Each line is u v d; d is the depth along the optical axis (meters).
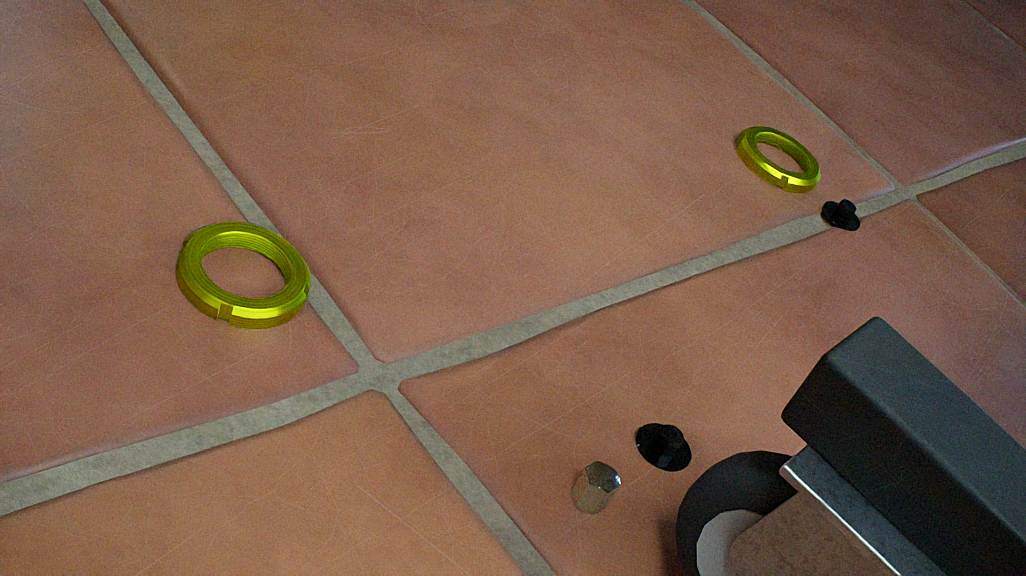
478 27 0.684
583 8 0.752
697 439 0.494
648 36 0.756
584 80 0.682
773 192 0.668
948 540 0.335
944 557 0.337
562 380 0.491
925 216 0.718
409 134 0.580
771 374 0.544
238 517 0.386
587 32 0.728
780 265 0.614
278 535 0.387
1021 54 1.045
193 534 0.375
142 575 0.356
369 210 0.527
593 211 0.588
